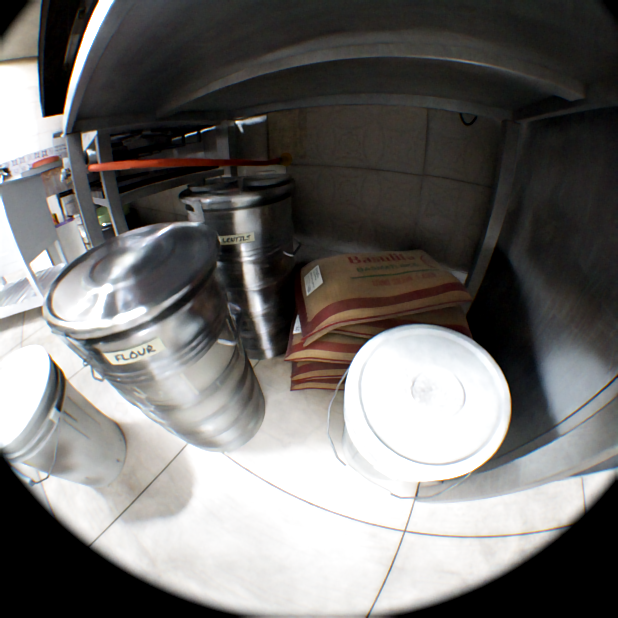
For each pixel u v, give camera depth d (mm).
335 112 566
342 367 511
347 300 412
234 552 125
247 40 192
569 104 133
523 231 360
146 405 212
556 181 234
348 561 123
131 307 170
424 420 217
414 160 532
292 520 221
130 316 156
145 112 415
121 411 377
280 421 473
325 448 403
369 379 293
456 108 403
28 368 143
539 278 272
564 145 196
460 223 574
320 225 753
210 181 589
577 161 168
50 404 132
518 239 381
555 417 114
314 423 472
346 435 325
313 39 205
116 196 431
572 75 92
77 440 149
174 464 295
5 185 299
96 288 182
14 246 383
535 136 292
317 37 199
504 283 419
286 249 579
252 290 536
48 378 156
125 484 185
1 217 298
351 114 550
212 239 314
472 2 78
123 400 413
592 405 67
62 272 199
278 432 442
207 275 284
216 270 320
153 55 162
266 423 464
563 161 206
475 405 217
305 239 806
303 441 421
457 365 292
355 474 214
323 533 192
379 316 408
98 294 178
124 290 193
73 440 139
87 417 215
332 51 233
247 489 283
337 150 616
